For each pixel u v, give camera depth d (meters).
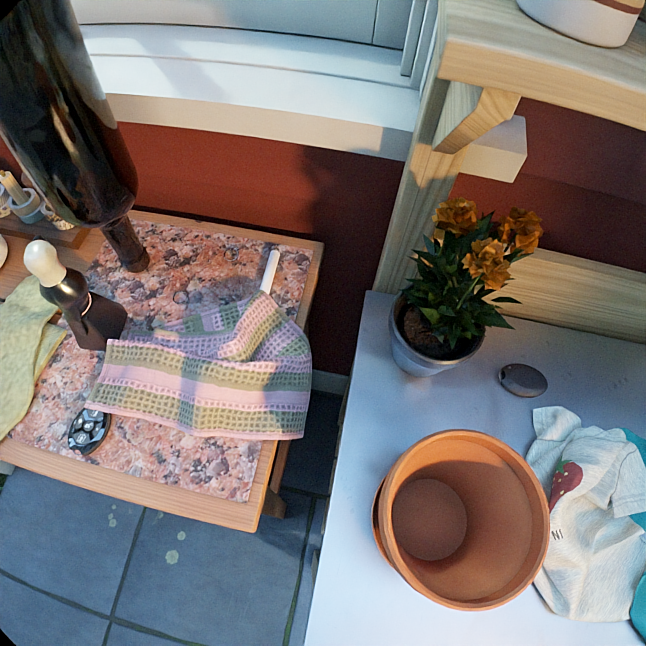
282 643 0.906
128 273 0.499
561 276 0.427
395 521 0.370
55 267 0.341
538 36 0.150
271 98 0.357
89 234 0.531
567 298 0.458
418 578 0.274
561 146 0.376
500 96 0.165
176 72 0.369
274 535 1.029
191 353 0.427
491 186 0.443
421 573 0.295
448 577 0.306
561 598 0.341
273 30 0.400
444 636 0.333
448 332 0.361
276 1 0.372
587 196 0.425
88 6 0.390
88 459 0.387
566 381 0.465
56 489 1.037
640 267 0.491
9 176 0.457
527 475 0.296
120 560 0.968
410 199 0.368
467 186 0.449
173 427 0.410
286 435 0.426
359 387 0.447
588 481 0.362
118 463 0.388
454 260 0.351
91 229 0.535
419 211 0.379
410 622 0.338
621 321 0.474
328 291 0.706
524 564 0.276
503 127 0.354
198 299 0.486
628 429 0.430
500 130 0.353
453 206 0.276
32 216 0.505
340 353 0.926
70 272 0.363
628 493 0.388
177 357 0.425
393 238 0.420
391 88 0.366
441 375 0.460
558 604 0.337
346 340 0.855
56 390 0.419
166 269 0.505
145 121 0.385
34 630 0.848
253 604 0.944
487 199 0.458
